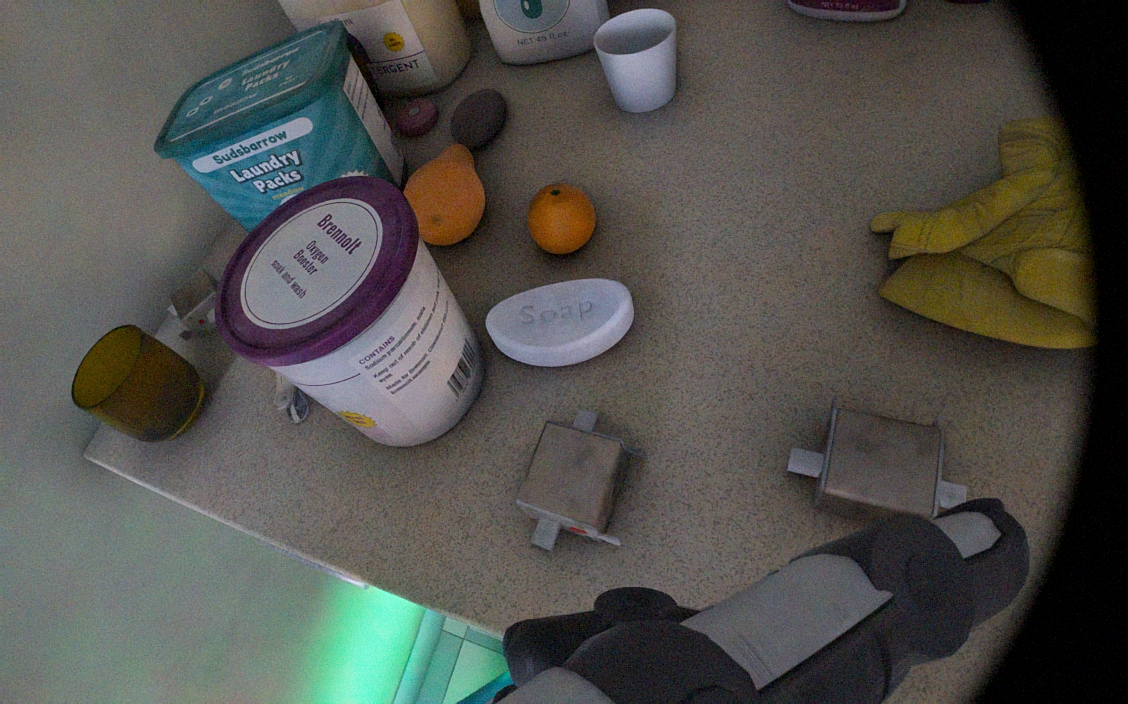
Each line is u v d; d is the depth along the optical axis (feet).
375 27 1.847
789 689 0.218
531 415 1.180
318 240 1.033
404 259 0.910
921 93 1.221
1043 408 0.792
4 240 1.468
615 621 0.422
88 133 1.640
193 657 2.129
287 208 1.136
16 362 1.524
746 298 1.133
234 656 2.315
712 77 1.525
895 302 0.929
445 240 1.479
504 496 1.107
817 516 0.872
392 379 1.027
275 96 1.386
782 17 1.553
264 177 1.560
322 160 1.510
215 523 2.192
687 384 1.085
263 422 1.470
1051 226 0.751
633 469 1.038
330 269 0.973
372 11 1.795
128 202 1.779
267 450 1.412
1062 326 0.783
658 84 1.469
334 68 1.363
